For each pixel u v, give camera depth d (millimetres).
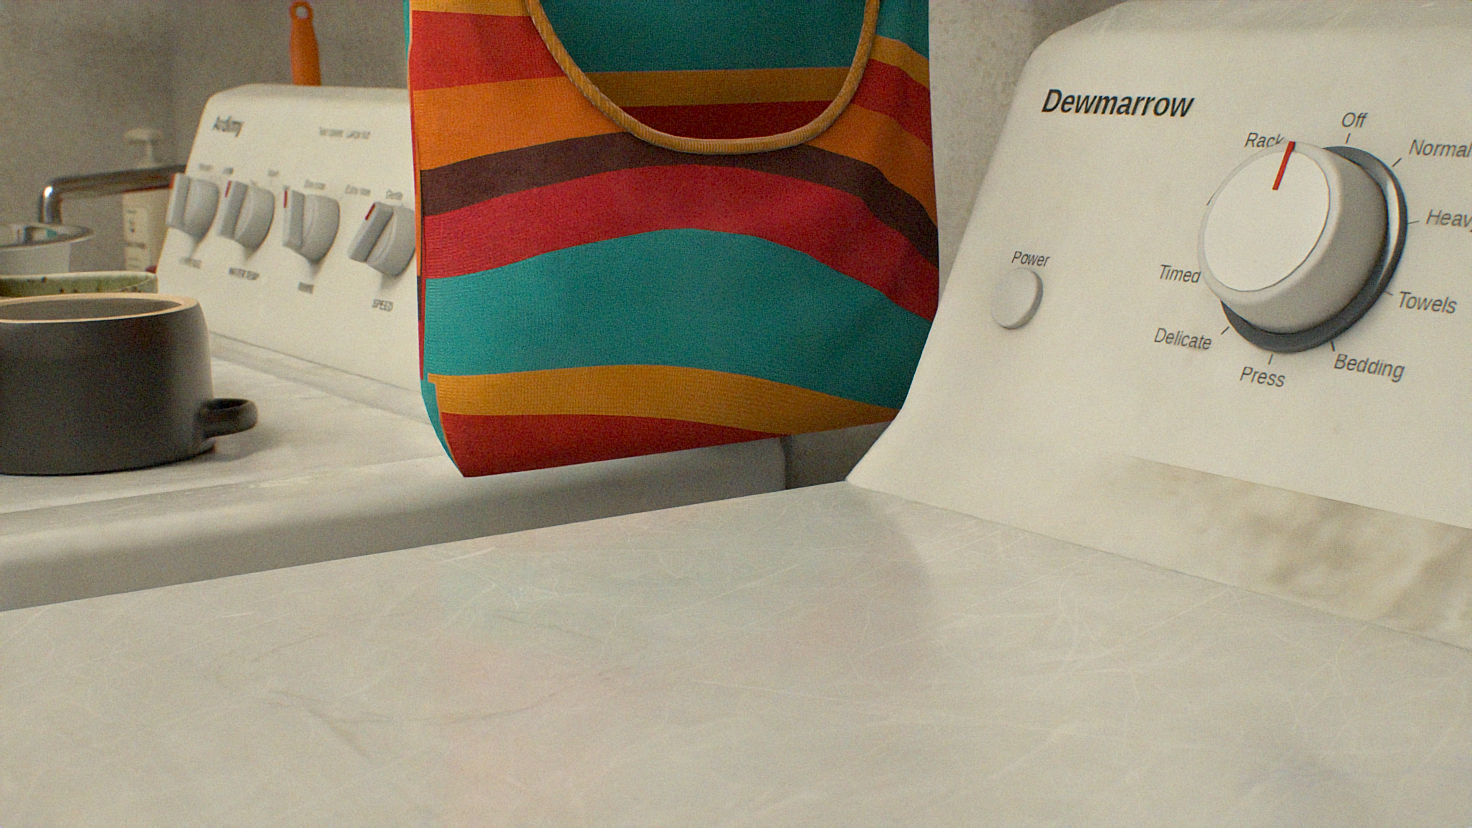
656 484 1024
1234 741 538
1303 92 756
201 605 679
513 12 877
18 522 890
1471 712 559
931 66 1277
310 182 1390
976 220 869
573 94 886
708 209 913
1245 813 489
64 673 608
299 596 688
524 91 879
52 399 973
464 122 872
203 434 1023
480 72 870
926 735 546
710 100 989
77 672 609
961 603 670
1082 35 861
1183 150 792
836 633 639
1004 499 785
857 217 953
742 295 929
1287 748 533
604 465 1011
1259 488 711
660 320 911
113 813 498
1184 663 604
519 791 509
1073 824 484
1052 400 800
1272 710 562
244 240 1426
